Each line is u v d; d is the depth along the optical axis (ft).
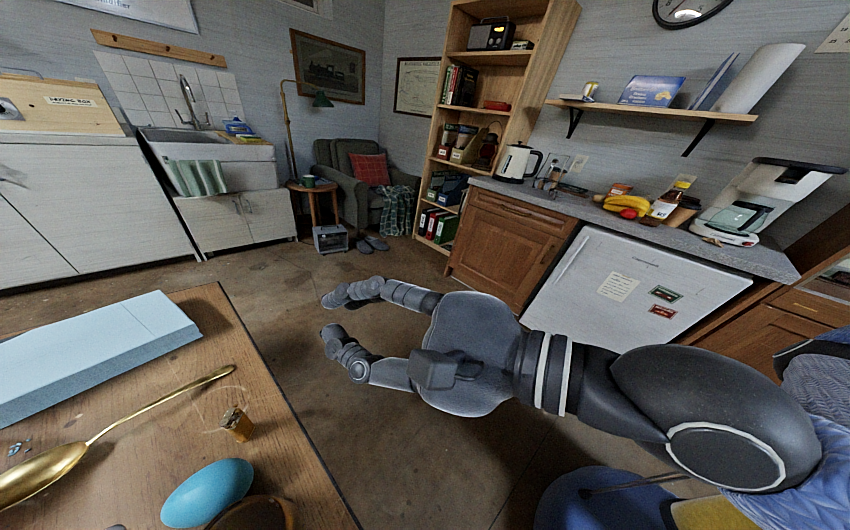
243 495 0.916
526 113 4.822
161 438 1.098
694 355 0.436
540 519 2.484
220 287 1.961
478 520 2.557
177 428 1.137
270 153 5.272
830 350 1.107
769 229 3.664
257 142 5.090
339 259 6.433
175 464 1.030
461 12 4.783
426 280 6.127
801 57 3.019
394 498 2.618
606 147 4.591
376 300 0.900
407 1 6.168
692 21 3.368
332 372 3.740
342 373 3.747
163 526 0.885
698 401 0.376
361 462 2.845
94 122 3.658
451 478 2.826
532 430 3.392
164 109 5.198
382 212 7.567
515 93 5.229
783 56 2.726
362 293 0.798
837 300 2.777
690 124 3.807
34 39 3.934
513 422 3.451
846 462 0.337
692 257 3.079
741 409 0.355
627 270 3.423
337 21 6.192
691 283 3.017
